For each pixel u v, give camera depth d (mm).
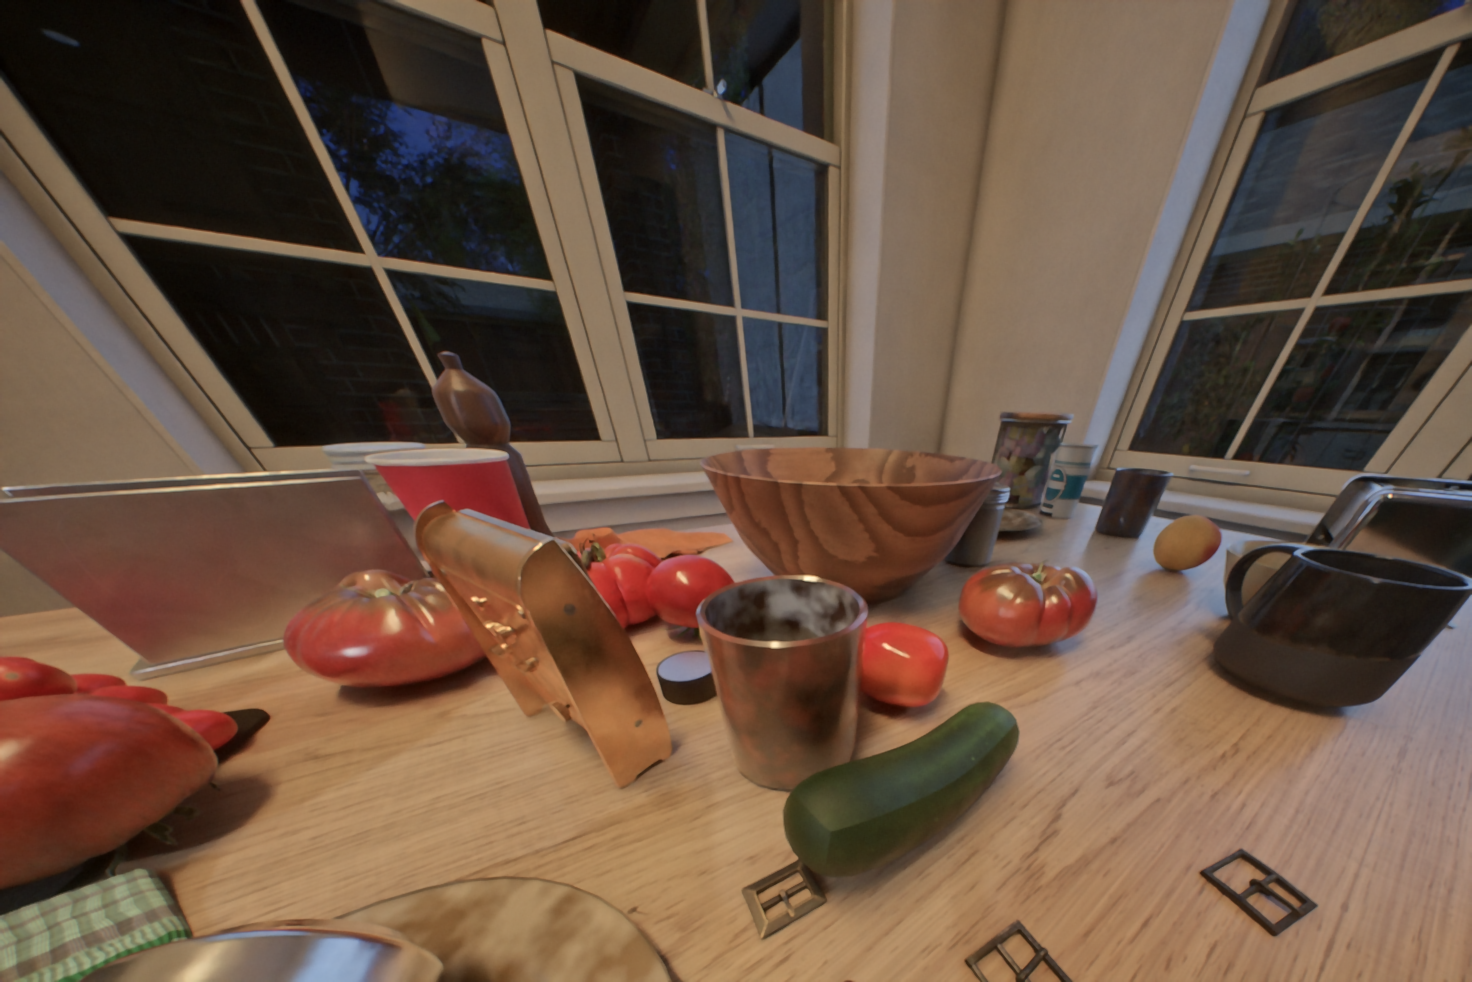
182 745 178
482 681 295
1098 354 1043
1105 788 225
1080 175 955
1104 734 262
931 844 194
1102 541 649
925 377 1341
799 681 169
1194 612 426
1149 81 823
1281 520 858
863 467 520
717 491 356
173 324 669
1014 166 1050
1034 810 211
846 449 515
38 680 210
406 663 256
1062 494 749
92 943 145
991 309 1214
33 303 538
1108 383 1066
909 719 270
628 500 1030
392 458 320
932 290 1206
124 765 161
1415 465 808
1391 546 454
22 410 568
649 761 225
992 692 298
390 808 203
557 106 765
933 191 1072
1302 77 766
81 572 254
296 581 315
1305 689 275
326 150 670
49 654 311
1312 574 262
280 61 615
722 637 161
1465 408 746
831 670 173
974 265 1210
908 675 240
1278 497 971
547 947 142
